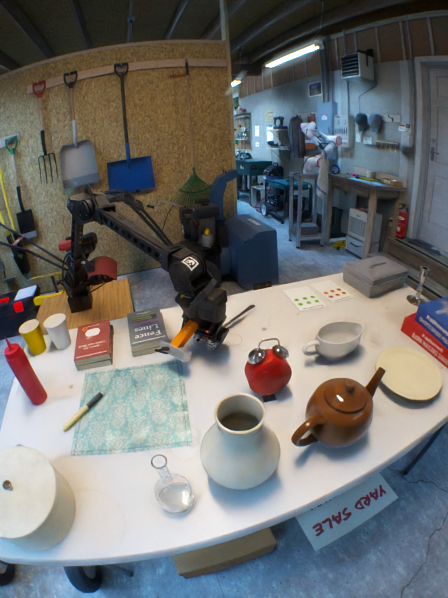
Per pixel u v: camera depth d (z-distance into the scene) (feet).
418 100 6.446
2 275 8.324
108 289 4.255
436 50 4.705
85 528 1.245
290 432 1.853
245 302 3.330
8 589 1.779
